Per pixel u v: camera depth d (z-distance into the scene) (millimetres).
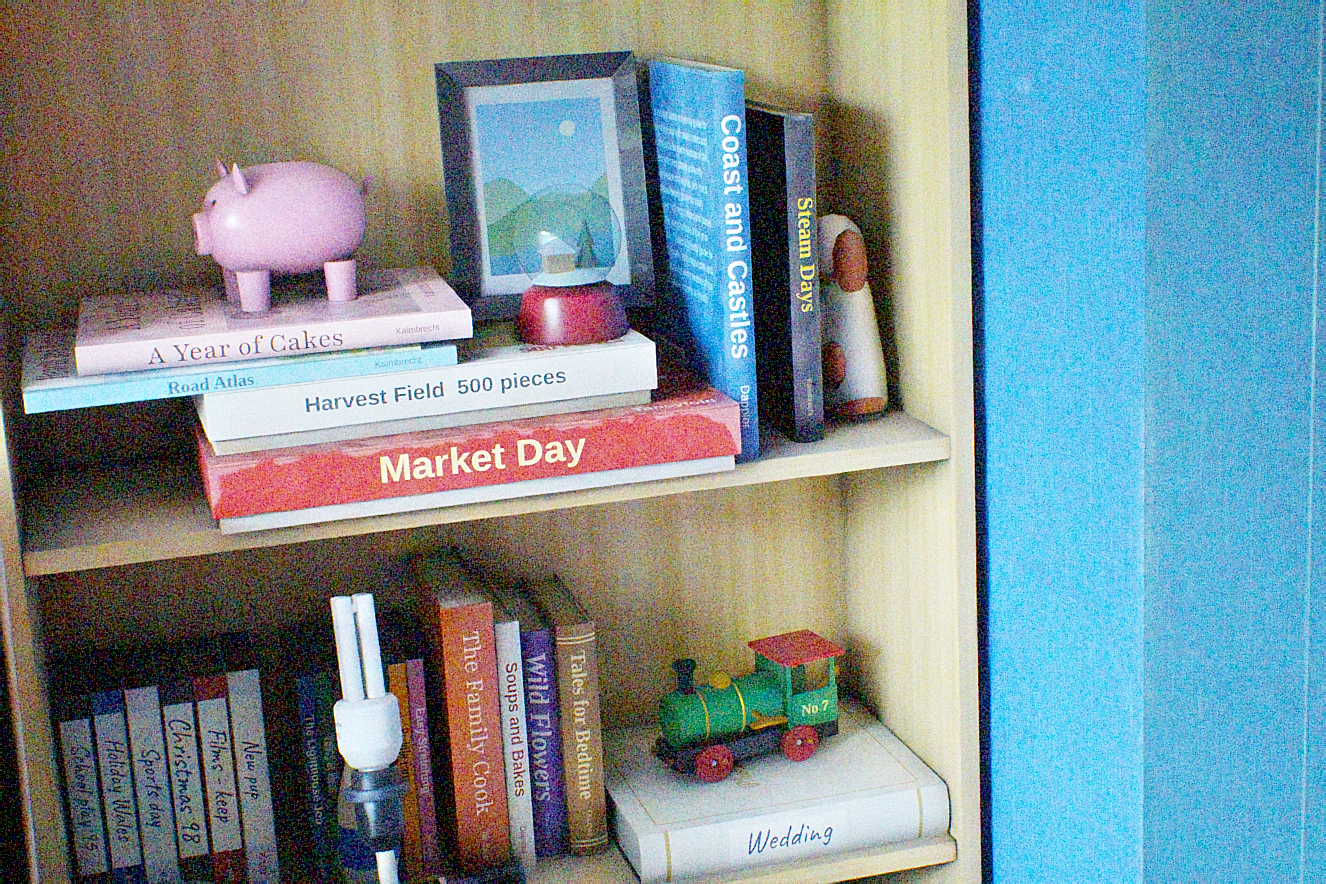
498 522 1861
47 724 1589
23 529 1560
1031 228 1573
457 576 1767
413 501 1553
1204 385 1444
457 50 1759
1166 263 1415
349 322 1541
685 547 1916
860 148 1802
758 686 1819
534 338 1619
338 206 1607
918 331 1723
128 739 1694
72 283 1714
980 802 1800
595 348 1595
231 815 1730
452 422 1576
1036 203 1560
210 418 1518
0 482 1478
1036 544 1630
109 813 1702
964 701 1733
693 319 1702
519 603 1816
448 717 1706
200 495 1628
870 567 1899
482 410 1581
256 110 1724
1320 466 1485
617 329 1628
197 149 1718
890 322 1781
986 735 1770
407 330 1549
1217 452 1459
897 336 1770
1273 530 1485
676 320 1752
